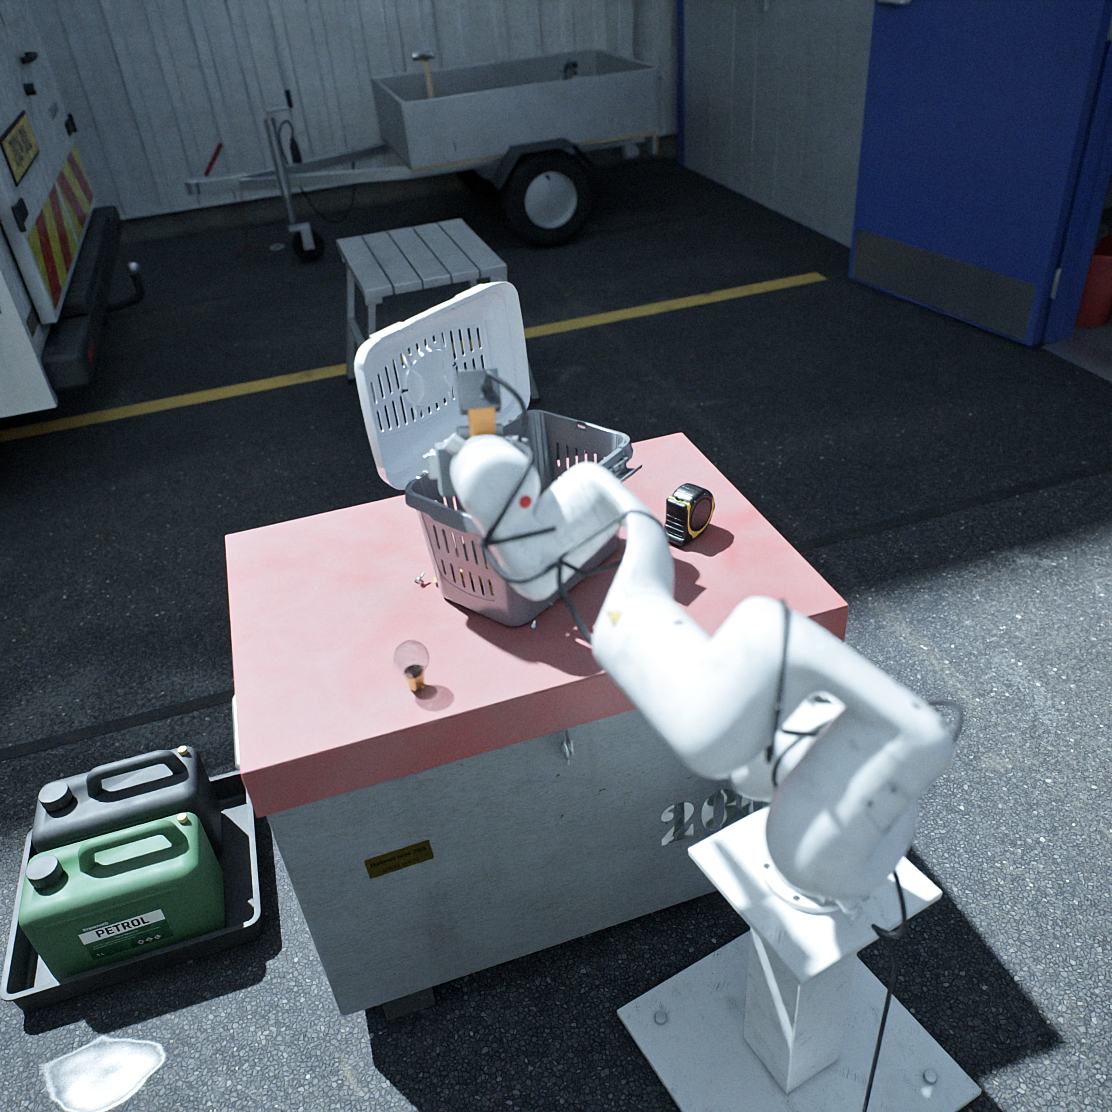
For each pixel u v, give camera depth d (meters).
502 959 1.512
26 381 2.821
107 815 1.685
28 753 2.104
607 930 1.642
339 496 2.920
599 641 0.809
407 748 1.203
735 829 1.261
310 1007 1.569
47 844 1.664
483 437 0.969
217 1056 1.513
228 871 1.800
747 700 0.711
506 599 1.289
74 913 1.541
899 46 3.472
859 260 3.994
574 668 1.250
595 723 1.295
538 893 1.452
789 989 1.258
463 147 4.541
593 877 1.473
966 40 3.226
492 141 4.567
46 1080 1.503
